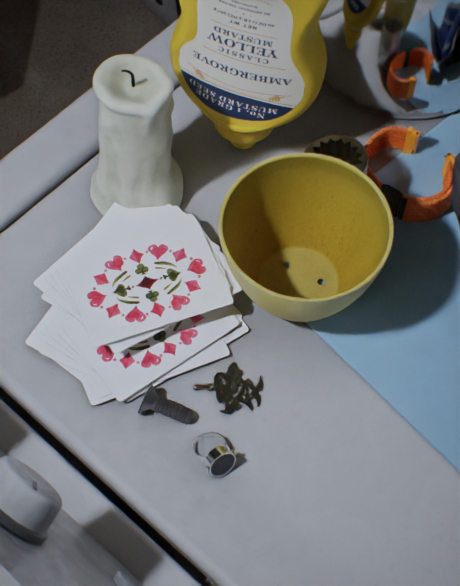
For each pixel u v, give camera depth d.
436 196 0.794
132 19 2.183
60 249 0.796
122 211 0.790
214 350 0.761
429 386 0.755
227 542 0.708
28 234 0.801
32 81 2.112
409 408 0.748
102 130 0.740
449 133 0.845
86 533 0.704
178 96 0.857
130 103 0.712
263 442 0.737
